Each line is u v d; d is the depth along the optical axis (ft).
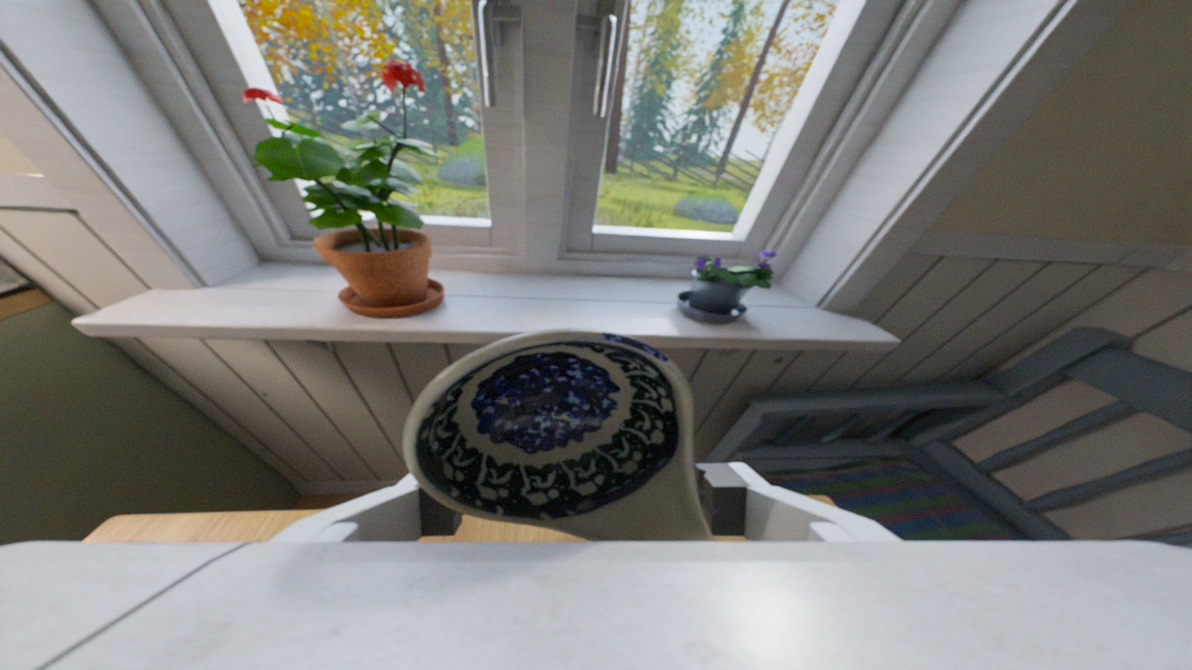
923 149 1.391
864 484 2.093
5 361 1.455
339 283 1.735
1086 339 1.922
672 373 0.260
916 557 0.164
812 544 0.177
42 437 1.572
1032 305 2.010
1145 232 1.674
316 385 2.178
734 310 1.771
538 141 1.542
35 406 1.547
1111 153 1.381
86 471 1.730
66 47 1.097
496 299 1.709
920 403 2.205
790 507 0.251
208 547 0.177
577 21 1.263
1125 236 1.685
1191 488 1.731
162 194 1.386
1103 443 2.005
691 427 0.285
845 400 2.246
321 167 0.965
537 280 1.964
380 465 3.056
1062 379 2.115
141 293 1.501
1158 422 1.830
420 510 0.287
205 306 1.444
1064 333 2.005
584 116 1.560
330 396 2.271
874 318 2.015
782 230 1.982
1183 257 1.765
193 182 1.506
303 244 1.878
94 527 1.770
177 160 1.438
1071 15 1.034
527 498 0.295
